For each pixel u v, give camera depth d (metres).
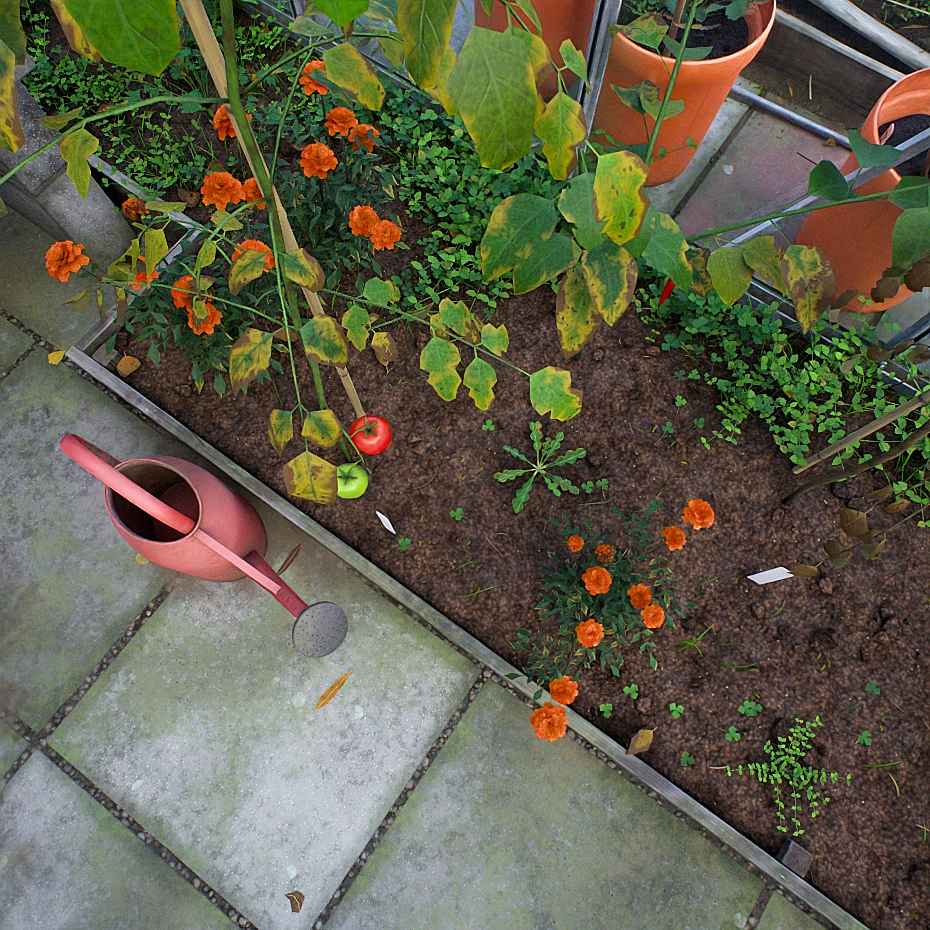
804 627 0.977
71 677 1.035
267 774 0.995
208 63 0.398
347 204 0.902
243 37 1.309
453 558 0.988
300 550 1.098
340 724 1.018
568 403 0.509
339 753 1.005
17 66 0.814
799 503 1.022
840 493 1.022
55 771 0.994
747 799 0.903
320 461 0.475
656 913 0.946
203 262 0.536
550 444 1.060
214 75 0.406
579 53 0.323
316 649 0.780
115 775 0.993
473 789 0.992
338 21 0.177
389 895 0.949
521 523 1.018
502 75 0.282
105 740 1.008
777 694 0.930
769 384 1.090
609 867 0.963
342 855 0.964
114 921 0.937
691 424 1.065
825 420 1.072
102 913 0.939
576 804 0.988
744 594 0.992
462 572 0.982
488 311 1.058
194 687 1.032
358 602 1.074
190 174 1.134
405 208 1.189
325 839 0.970
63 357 1.205
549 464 1.025
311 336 0.438
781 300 1.087
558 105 0.310
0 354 1.203
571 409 0.516
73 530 1.105
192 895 0.947
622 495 1.022
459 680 1.039
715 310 1.025
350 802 0.985
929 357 0.732
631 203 0.357
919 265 0.540
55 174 1.051
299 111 1.256
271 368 1.098
